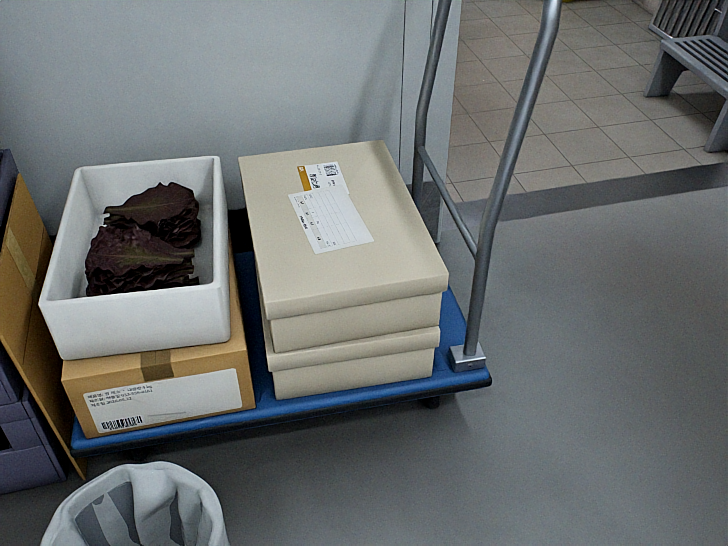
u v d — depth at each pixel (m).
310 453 1.412
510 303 1.740
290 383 1.274
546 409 1.493
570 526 1.291
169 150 1.530
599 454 1.408
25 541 1.272
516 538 1.274
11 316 1.148
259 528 1.290
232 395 1.247
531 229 1.966
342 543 1.267
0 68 1.334
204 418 1.269
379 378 1.313
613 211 2.029
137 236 1.205
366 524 1.295
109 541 1.119
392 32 1.481
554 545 1.264
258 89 1.489
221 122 1.517
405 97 1.588
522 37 2.967
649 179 2.153
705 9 2.731
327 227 1.273
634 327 1.676
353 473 1.377
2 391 1.166
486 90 2.602
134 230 1.202
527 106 1.003
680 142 2.318
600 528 1.288
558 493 1.342
